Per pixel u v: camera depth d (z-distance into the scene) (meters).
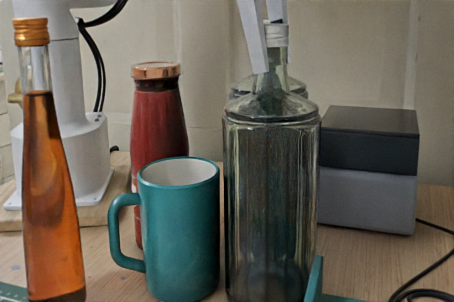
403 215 0.534
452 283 0.457
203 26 0.842
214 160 0.891
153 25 0.876
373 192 0.541
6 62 1.002
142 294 0.451
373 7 0.746
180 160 0.481
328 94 0.798
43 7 0.573
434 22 0.720
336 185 0.555
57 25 0.586
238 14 0.827
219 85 0.856
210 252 0.436
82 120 0.636
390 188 0.533
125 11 0.889
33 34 0.370
